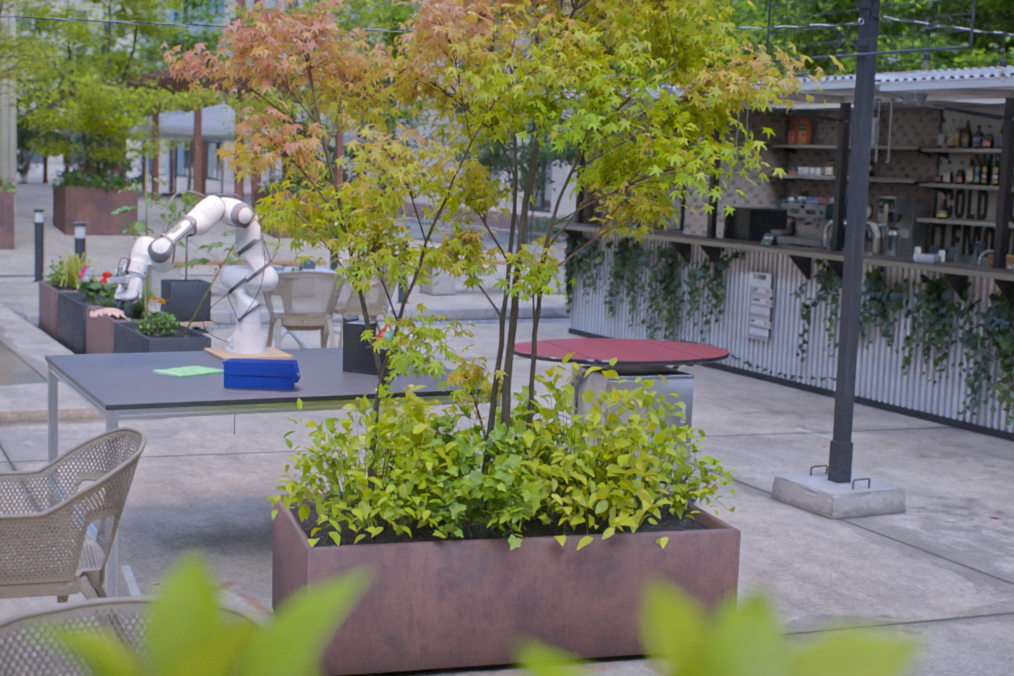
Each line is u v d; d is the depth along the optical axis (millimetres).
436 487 4805
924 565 6308
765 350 11685
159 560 5958
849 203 7211
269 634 648
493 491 4795
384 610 4645
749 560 6286
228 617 2805
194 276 19524
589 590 4848
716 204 12354
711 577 4977
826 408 10439
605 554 4849
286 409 5454
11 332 12432
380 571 4625
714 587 4985
